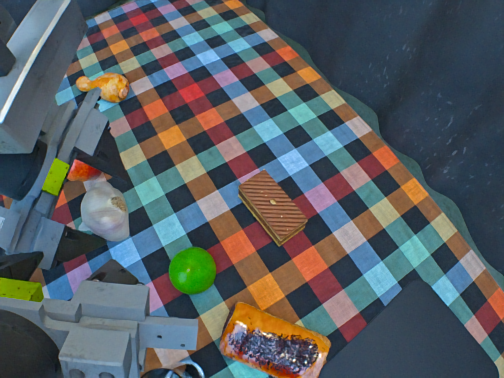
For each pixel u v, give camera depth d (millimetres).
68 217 452
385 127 502
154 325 163
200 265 361
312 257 431
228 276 419
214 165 491
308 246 437
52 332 133
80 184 476
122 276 193
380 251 434
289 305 403
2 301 126
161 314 396
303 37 597
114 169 304
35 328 129
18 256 199
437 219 456
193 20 655
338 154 503
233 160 495
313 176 485
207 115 534
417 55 390
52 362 130
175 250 433
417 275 419
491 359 363
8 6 538
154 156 498
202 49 609
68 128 249
